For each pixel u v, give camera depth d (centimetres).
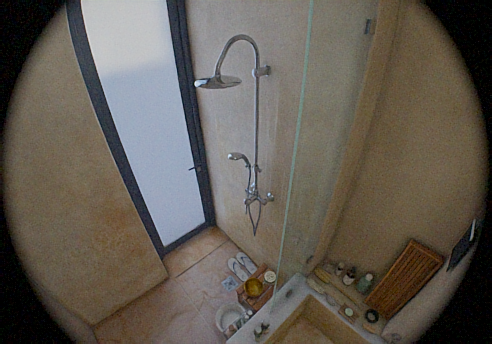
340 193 106.8
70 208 108.4
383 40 66.2
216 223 241.7
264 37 91.9
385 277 112.0
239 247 218.6
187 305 172.2
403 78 76.9
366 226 118.8
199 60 136.4
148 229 180.6
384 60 74.1
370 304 126.9
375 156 99.3
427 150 80.4
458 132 68.8
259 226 167.4
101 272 139.0
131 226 141.7
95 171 110.7
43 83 78.3
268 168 128.6
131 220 139.8
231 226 211.4
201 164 191.9
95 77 111.0
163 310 168.1
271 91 102.3
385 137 92.1
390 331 103.3
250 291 162.0
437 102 71.0
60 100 86.1
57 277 116.3
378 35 61.8
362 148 100.2
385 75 81.0
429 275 91.9
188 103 159.1
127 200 131.7
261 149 126.2
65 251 114.9
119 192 125.7
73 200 108.1
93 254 129.4
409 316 90.0
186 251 215.9
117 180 121.8
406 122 82.8
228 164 164.1
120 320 159.1
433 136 76.7
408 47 70.8
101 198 119.2
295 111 96.6
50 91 81.7
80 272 127.2
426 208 89.0
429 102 73.2
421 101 75.3
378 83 79.1
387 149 93.5
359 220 121.1
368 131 95.6
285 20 80.8
